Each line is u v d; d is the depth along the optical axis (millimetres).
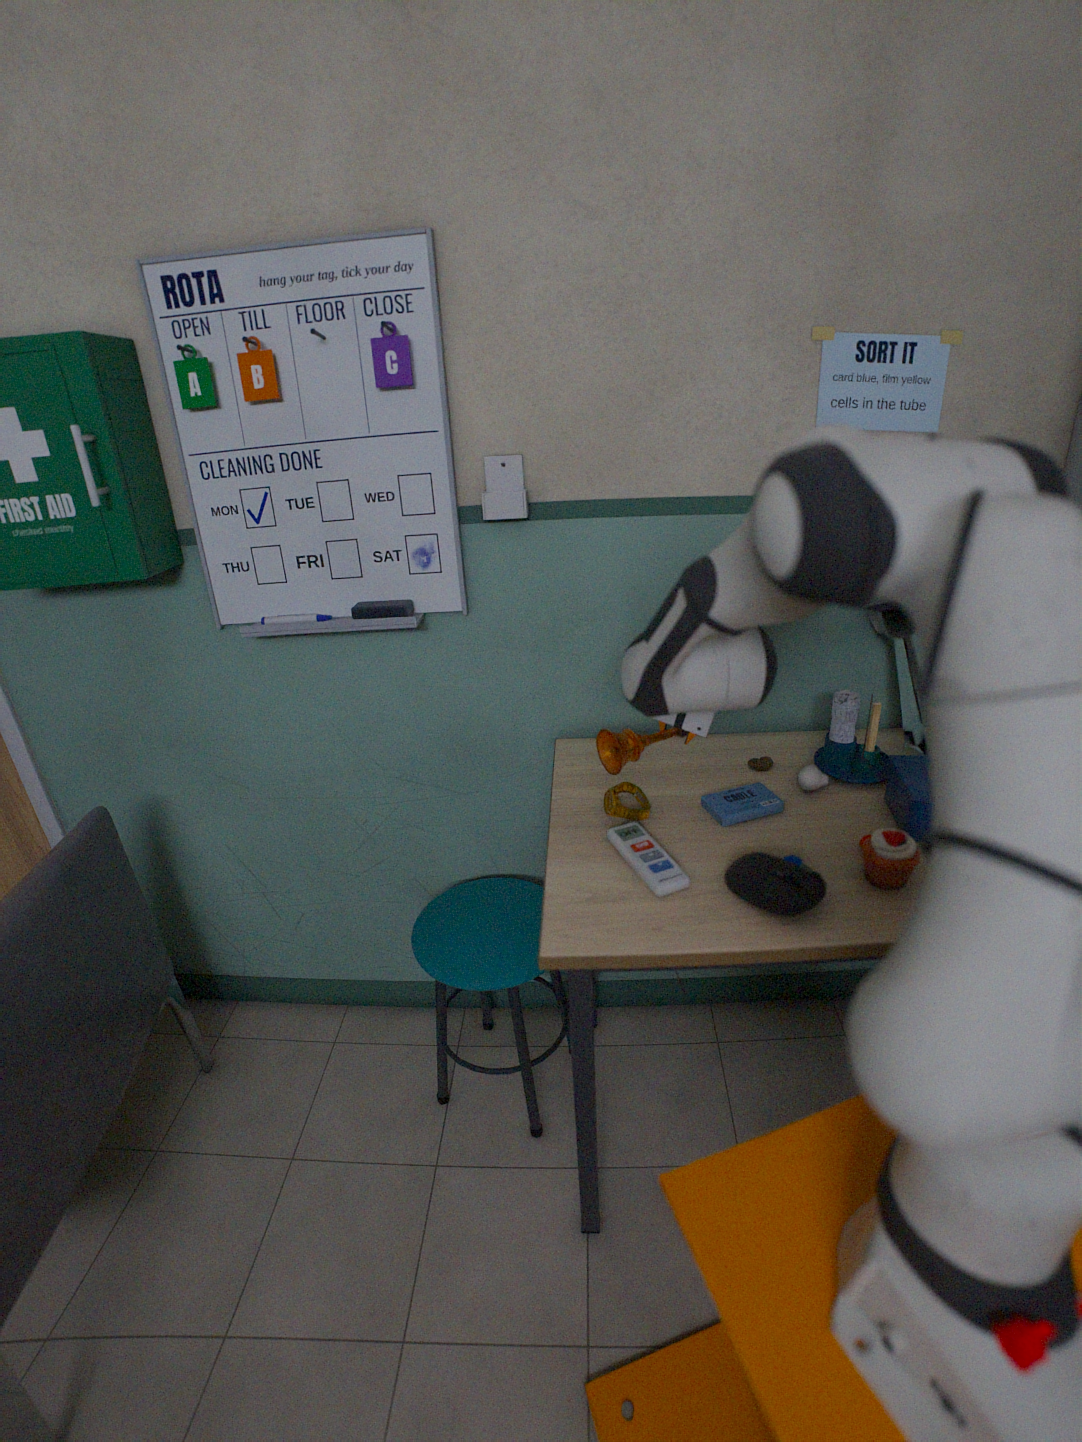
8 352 928
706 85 873
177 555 1171
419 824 1420
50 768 1399
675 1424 894
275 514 1143
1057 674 315
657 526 1146
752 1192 592
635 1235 1135
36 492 1019
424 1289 1069
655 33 852
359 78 882
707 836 1002
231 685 1298
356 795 1395
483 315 1013
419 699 1298
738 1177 607
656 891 880
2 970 870
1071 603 314
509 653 1253
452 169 927
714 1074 1435
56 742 1370
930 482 389
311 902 1525
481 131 905
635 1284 1062
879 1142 625
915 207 924
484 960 1188
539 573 1188
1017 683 324
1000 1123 308
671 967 854
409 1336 1009
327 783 1386
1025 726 324
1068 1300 400
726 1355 958
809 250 955
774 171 913
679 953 792
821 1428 445
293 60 877
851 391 1037
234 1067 1493
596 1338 996
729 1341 973
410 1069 1487
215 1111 1388
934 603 363
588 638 1236
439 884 1486
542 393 1062
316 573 1186
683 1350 966
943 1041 314
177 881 1518
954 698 353
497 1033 1574
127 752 1373
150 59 883
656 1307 1029
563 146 910
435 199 944
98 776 1402
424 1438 903
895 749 1205
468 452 1105
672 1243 1118
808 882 824
